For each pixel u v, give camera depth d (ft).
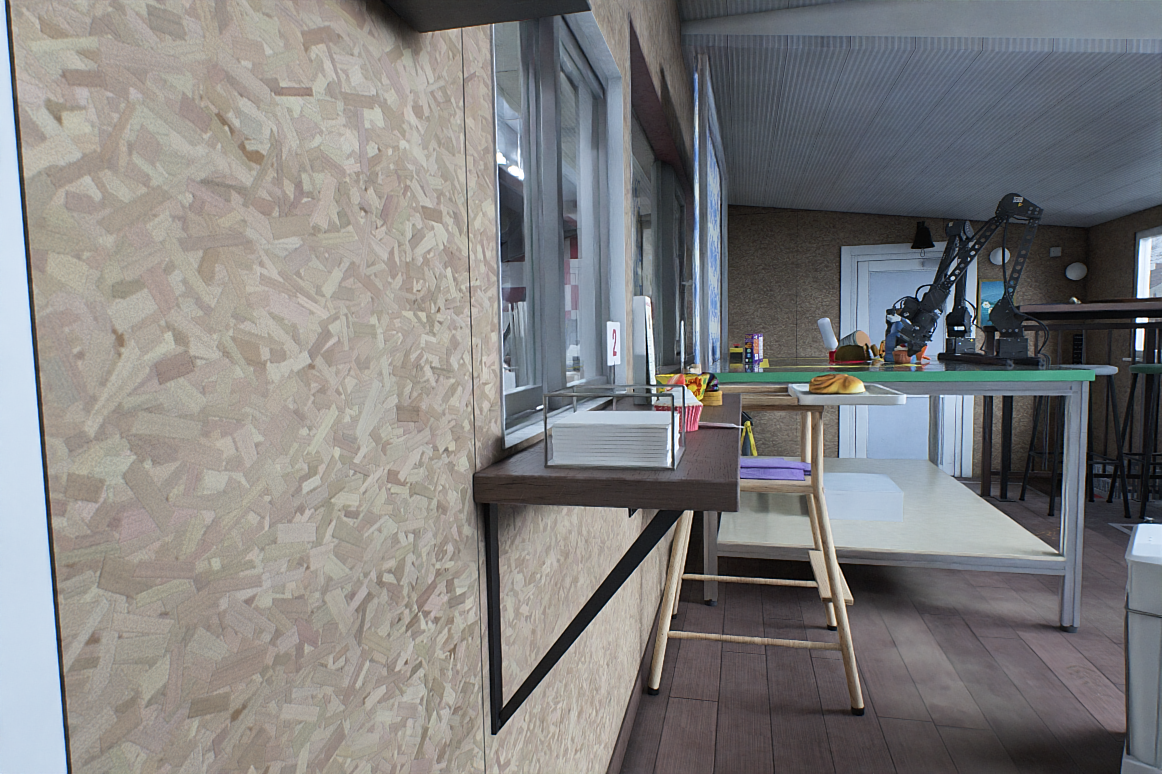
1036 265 19.966
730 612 7.649
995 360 8.203
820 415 5.701
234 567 1.213
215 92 1.171
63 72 0.909
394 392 1.771
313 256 1.437
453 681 2.130
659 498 2.140
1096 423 19.148
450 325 2.111
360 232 1.614
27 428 0.862
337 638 1.521
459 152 2.179
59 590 0.903
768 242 21.609
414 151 1.880
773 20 9.711
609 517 4.622
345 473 1.552
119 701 0.989
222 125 1.186
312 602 1.433
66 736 0.917
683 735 5.301
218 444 1.177
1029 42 9.020
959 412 20.746
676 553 5.959
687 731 5.354
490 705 2.442
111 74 0.978
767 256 21.649
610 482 2.172
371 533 1.661
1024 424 20.369
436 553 2.013
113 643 0.980
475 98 2.310
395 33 1.778
